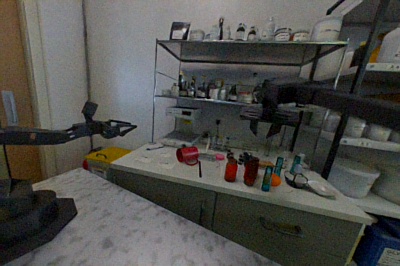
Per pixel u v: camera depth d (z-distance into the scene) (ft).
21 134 1.082
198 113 3.080
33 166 3.860
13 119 3.353
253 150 3.171
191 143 2.808
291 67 3.450
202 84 2.924
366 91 3.216
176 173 1.943
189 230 1.351
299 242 1.684
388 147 2.124
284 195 1.679
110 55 4.465
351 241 1.550
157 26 3.973
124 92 4.606
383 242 2.582
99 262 1.037
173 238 1.261
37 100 3.572
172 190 1.948
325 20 2.071
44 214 1.198
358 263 2.874
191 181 1.816
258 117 1.225
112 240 1.197
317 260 1.677
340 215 1.493
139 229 1.316
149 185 2.020
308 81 0.677
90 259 1.050
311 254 1.679
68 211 1.408
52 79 3.838
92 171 4.108
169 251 1.153
